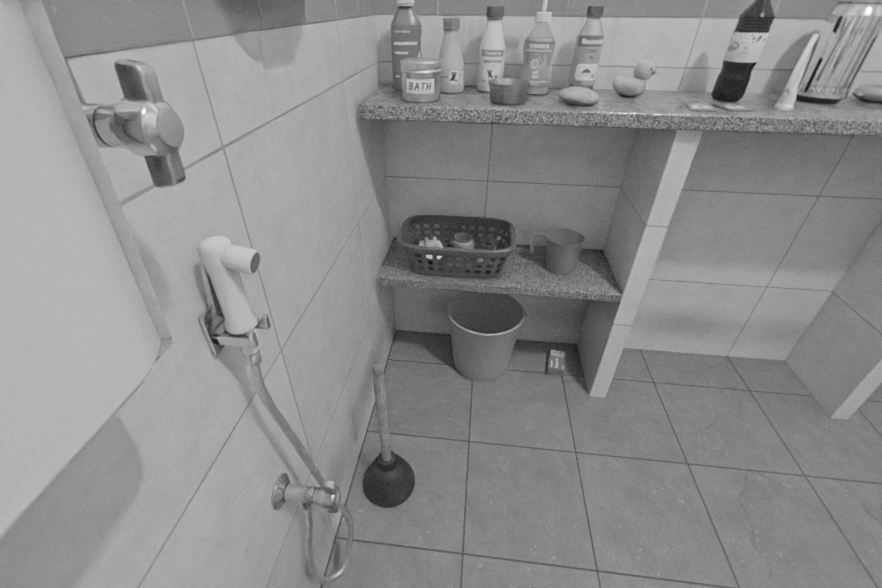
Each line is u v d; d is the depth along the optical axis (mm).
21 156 135
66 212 152
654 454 1163
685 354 1492
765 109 858
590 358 1347
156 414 383
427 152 1187
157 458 388
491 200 1248
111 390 180
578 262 1231
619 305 1119
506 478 1103
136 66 225
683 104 895
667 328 1445
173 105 376
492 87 874
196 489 449
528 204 1242
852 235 1185
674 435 1214
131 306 189
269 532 633
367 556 947
